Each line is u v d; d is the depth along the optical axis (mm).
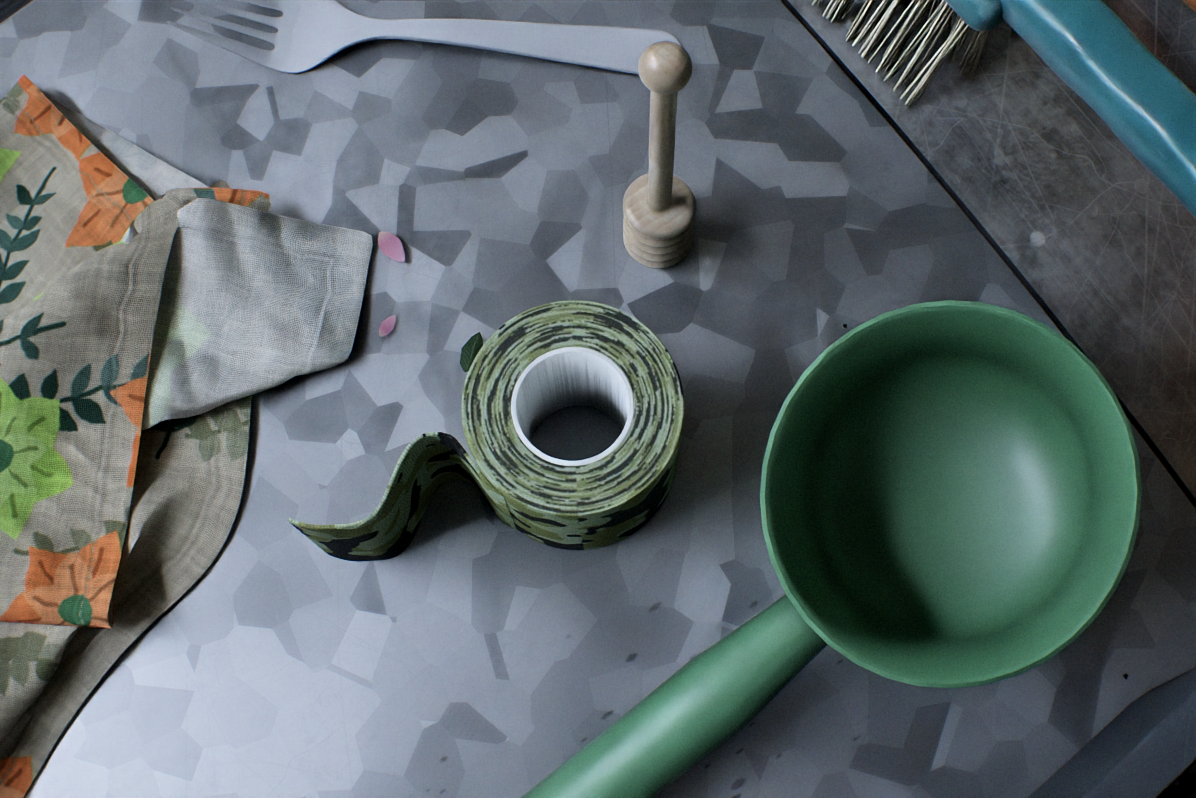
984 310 330
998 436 379
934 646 356
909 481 385
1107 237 412
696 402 399
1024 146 421
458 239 413
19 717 366
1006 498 378
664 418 345
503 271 410
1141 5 436
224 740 372
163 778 369
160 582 383
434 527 389
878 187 417
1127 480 321
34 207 410
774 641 335
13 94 417
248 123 425
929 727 372
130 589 383
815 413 359
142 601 382
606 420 397
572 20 434
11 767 368
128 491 381
